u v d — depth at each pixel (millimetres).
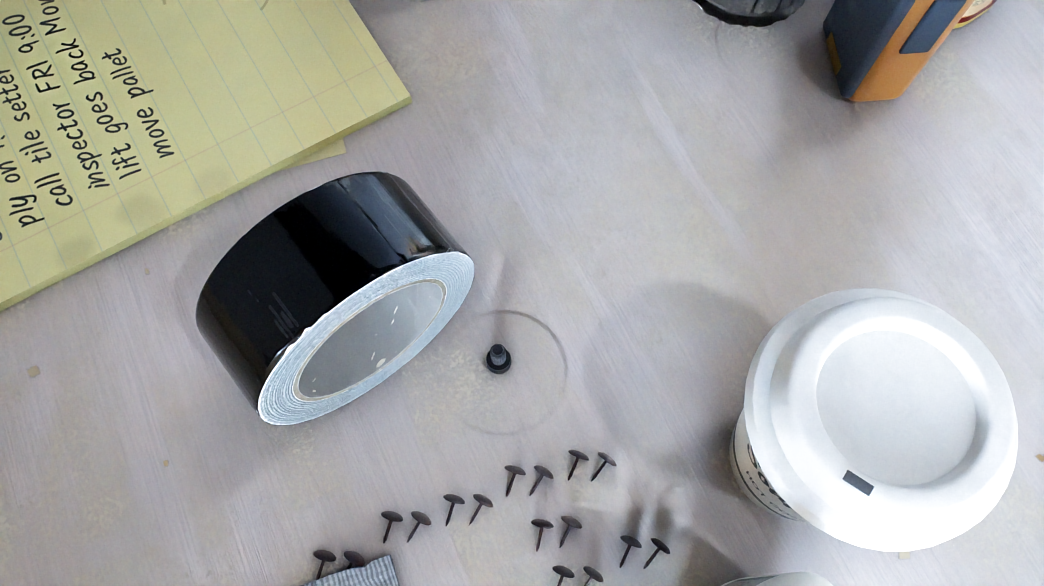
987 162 453
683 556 383
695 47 479
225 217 443
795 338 295
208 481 396
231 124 454
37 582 380
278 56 469
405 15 488
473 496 385
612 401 408
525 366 414
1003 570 380
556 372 413
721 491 393
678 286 429
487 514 390
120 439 403
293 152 448
